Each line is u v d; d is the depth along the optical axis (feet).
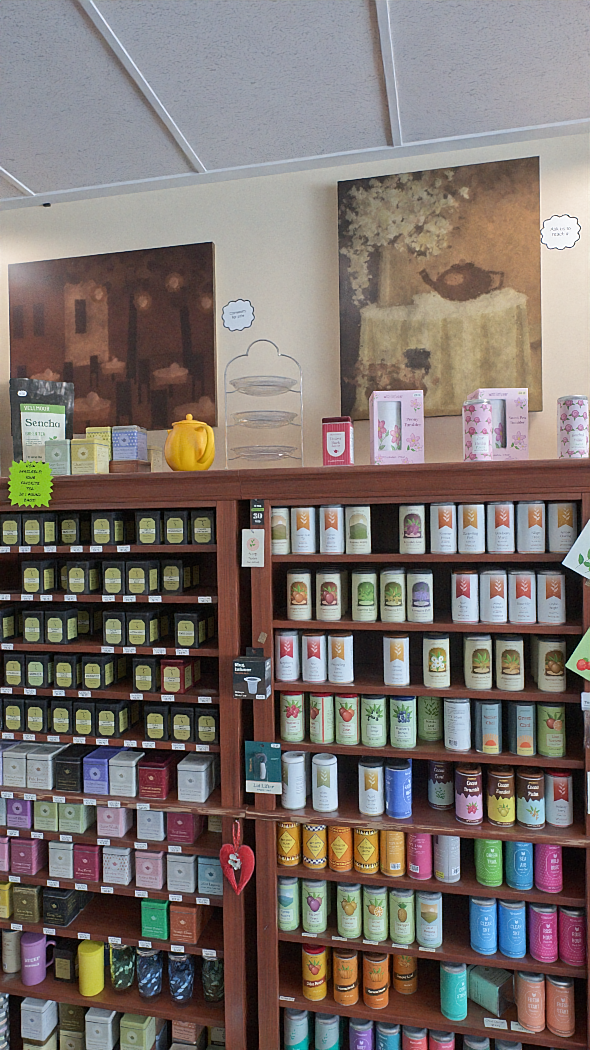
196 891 6.232
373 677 6.093
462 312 6.386
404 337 6.508
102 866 6.517
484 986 5.811
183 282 7.002
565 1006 5.493
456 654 6.470
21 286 7.420
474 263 6.356
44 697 6.643
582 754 5.548
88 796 6.247
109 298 7.189
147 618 6.268
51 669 6.586
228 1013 6.010
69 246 7.423
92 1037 6.400
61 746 6.680
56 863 6.510
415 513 5.713
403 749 5.735
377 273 6.558
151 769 6.165
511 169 6.273
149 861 6.286
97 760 6.280
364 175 6.699
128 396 7.154
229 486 5.896
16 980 6.689
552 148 6.308
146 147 6.419
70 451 6.256
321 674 5.934
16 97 5.634
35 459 6.626
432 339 6.450
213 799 6.135
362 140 6.356
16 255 7.570
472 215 6.355
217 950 6.106
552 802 5.506
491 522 5.608
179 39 4.981
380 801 5.765
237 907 5.980
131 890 6.284
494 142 6.371
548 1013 5.583
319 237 6.806
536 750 5.659
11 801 6.600
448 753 5.630
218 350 7.057
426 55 5.197
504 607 5.594
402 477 5.558
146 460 6.625
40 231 7.500
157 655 6.420
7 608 6.734
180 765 6.107
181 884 6.217
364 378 6.598
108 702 6.423
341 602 6.146
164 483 6.019
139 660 6.293
